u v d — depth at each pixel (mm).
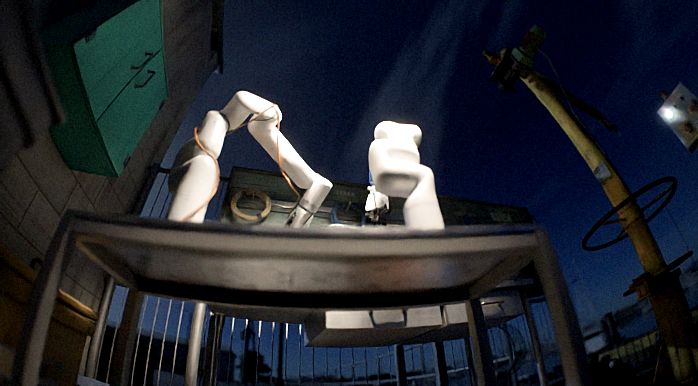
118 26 746
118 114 915
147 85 1111
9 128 191
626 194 1142
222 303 678
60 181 891
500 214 2349
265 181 1954
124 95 929
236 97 885
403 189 764
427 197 714
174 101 2170
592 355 1453
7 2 124
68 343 455
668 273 788
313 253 444
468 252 468
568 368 333
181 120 2439
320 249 450
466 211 2263
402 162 843
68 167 926
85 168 938
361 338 1057
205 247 430
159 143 2020
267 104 968
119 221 435
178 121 2365
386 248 461
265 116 951
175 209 622
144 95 1105
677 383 440
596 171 1353
